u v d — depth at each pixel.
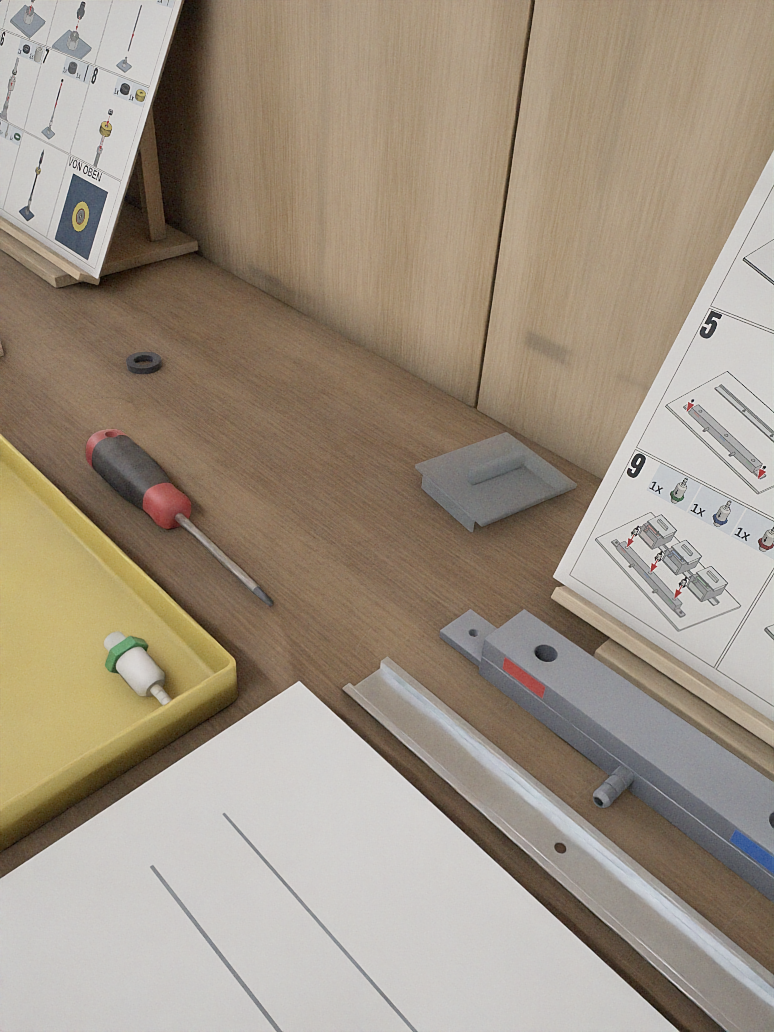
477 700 0.479
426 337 0.757
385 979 0.339
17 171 0.921
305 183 0.790
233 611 0.522
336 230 0.786
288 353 0.781
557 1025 0.330
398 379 0.756
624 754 0.430
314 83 0.728
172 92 0.884
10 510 0.578
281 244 0.855
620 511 0.504
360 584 0.547
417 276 0.734
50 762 0.428
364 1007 0.331
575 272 0.615
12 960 0.336
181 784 0.402
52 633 0.494
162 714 0.427
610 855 0.404
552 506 0.624
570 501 0.630
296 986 0.335
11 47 0.930
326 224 0.793
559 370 0.663
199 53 0.825
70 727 0.445
